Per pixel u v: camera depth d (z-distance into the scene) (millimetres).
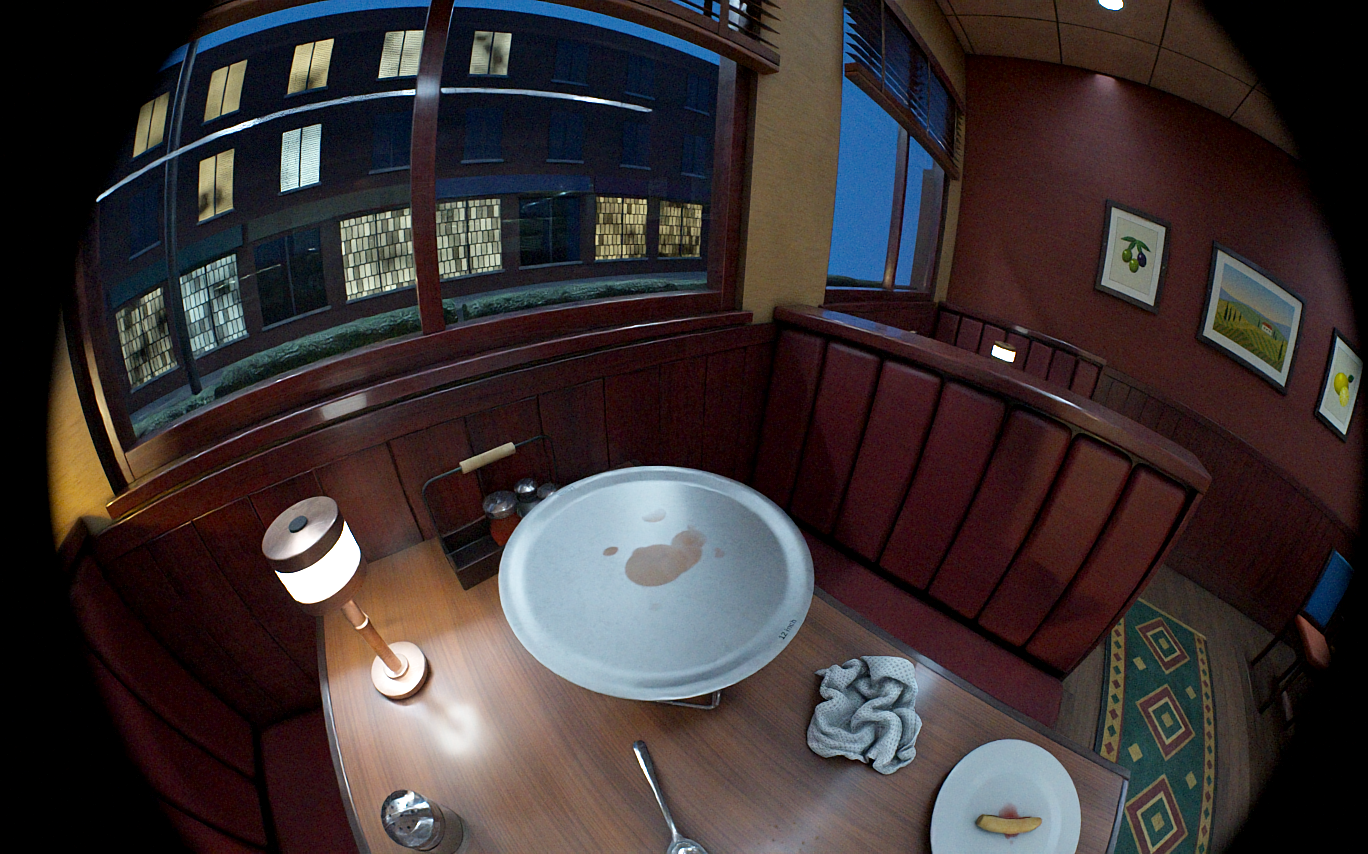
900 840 236
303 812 223
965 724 349
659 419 903
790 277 1036
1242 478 817
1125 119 841
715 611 340
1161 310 1154
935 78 1125
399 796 178
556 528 422
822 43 722
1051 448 604
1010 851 177
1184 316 1032
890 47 869
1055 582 618
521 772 297
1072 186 1336
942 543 829
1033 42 914
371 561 514
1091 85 891
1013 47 1062
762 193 838
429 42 279
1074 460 569
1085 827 158
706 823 274
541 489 612
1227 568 895
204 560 250
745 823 274
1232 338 767
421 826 162
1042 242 1636
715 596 355
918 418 824
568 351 665
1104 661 948
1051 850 152
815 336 985
